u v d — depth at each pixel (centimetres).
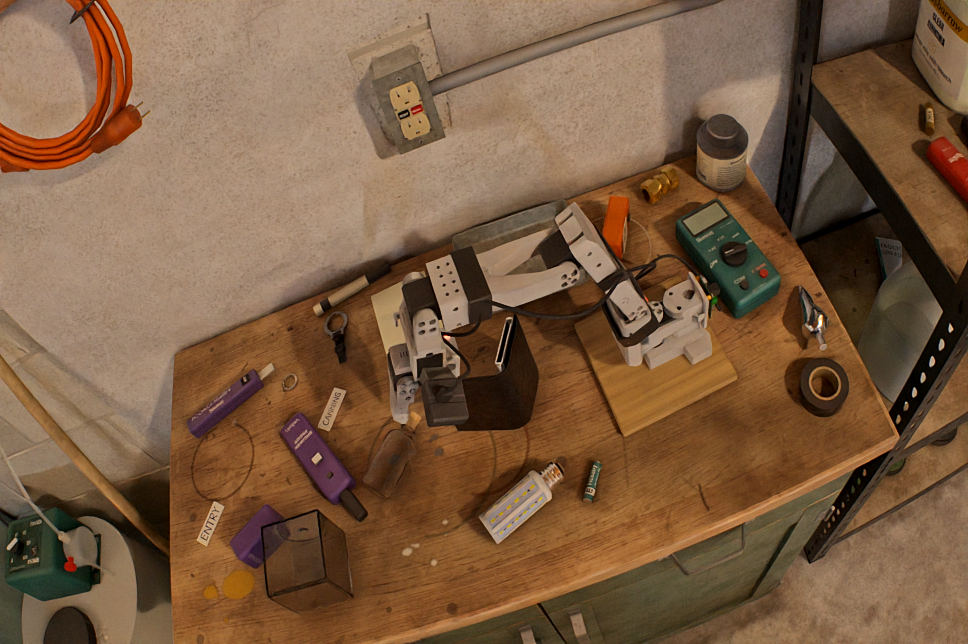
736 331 78.7
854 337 105.3
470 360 85.4
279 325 96.1
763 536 86.3
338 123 78.3
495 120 84.0
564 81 81.9
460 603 69.4
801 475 67.5
